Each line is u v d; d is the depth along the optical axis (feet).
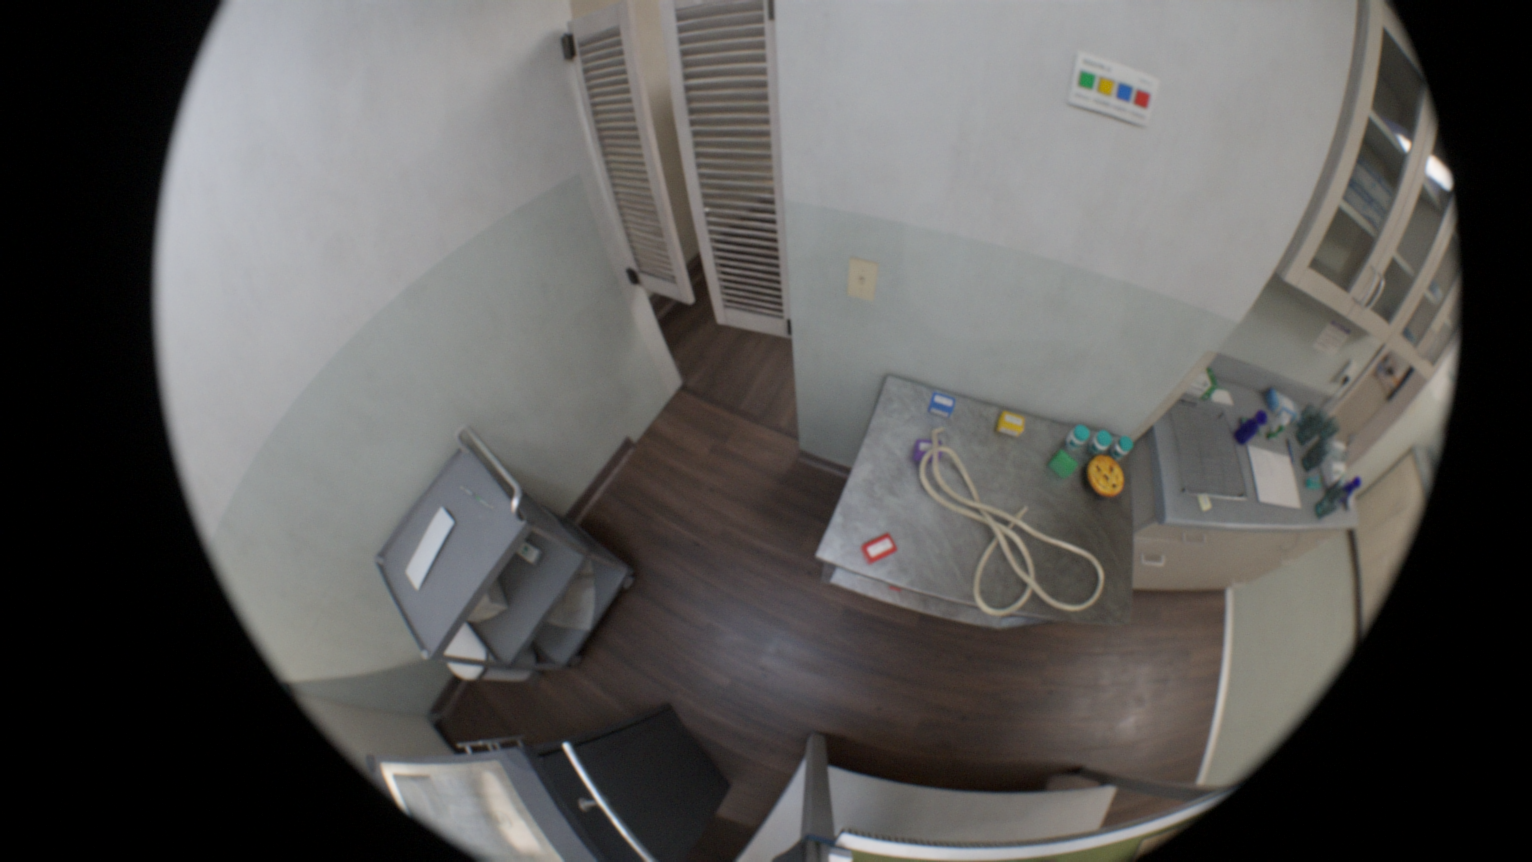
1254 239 1.193
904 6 1.541
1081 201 1.748
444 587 1.486
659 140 6.620
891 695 2.681
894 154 2.112
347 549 1.086
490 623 1.953
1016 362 2.651
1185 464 1.923
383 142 1.481
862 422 4.084
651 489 4.938
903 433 2.785
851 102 2.014
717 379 6.655
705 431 5.798
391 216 1.727
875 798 1.297
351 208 1.358
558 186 3.325
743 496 4.935
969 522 2.167
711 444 5.611
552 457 3.899
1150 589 2.885
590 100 3.121
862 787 1.429
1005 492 2.305
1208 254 1.444
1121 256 1.792
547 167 3.124
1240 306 1.435
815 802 0.888
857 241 2.623
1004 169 1.869
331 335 1.303
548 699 2.133
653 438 5.648
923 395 3.062
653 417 5.924
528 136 2.798
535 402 3.579
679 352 7.170
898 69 1.781
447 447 2.458
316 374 1.150
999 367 2.757
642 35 5.250
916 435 2.763
